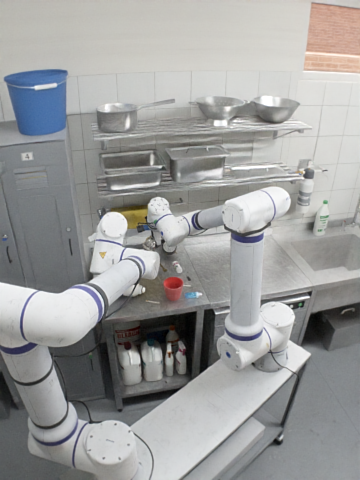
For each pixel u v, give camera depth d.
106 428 1.168
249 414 1.521
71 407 1.165
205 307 2.062
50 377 0.985
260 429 2.011
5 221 1.690
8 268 1.820
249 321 1.458
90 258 2.435
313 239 2.631
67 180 1.664
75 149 2.046
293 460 2.146
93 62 1.832
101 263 1.367
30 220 1.719
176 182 2.041
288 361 1.762
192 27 1.849
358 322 2.798
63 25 1.703
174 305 2.038
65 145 1.584
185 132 1.835
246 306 1.424
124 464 1.097
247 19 1.884
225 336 1.535
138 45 1.839
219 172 2.057
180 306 2.031
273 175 2.141
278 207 1.309
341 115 2.315
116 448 1.109
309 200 2.463
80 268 1.921
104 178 2.096
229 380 1.673
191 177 2.031
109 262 1.366
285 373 1.701
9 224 1.703
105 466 1.075
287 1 1.873
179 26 1.833
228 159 2.299
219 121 1.933
